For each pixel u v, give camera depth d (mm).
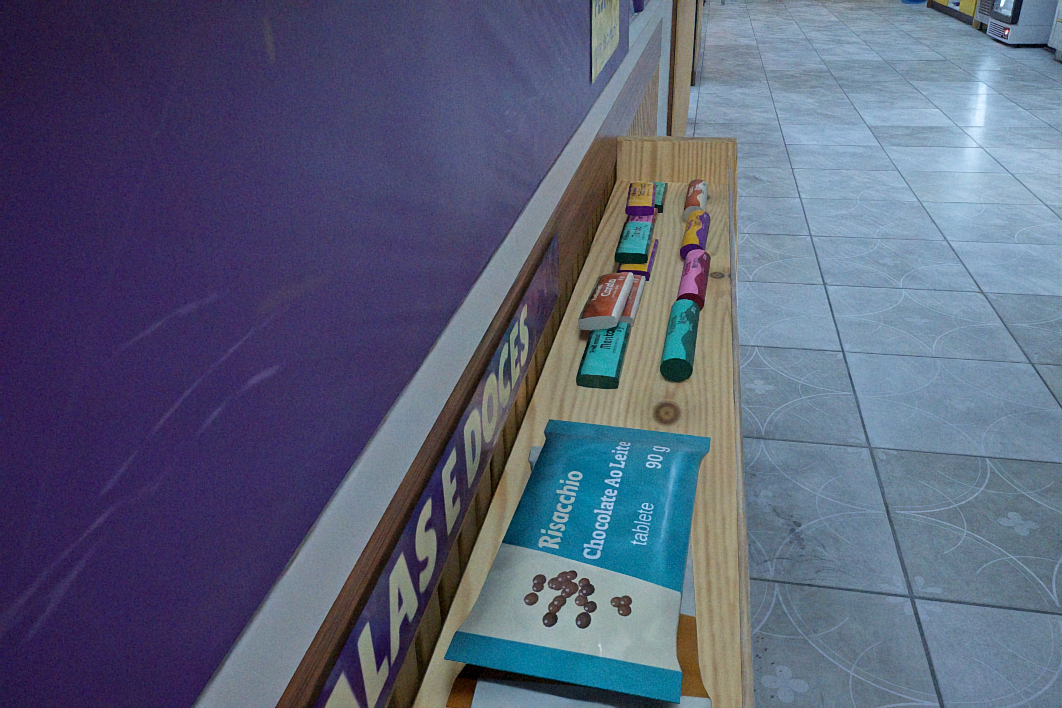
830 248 2913
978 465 1760
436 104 280
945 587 1448
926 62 6314
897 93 5294
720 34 8129
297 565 201
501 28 360
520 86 403
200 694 166
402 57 246
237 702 177
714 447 446
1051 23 6651
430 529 304
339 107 206
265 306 177
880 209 3271
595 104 683
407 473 284
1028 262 2742
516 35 388
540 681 292
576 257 657
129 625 140
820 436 1876
